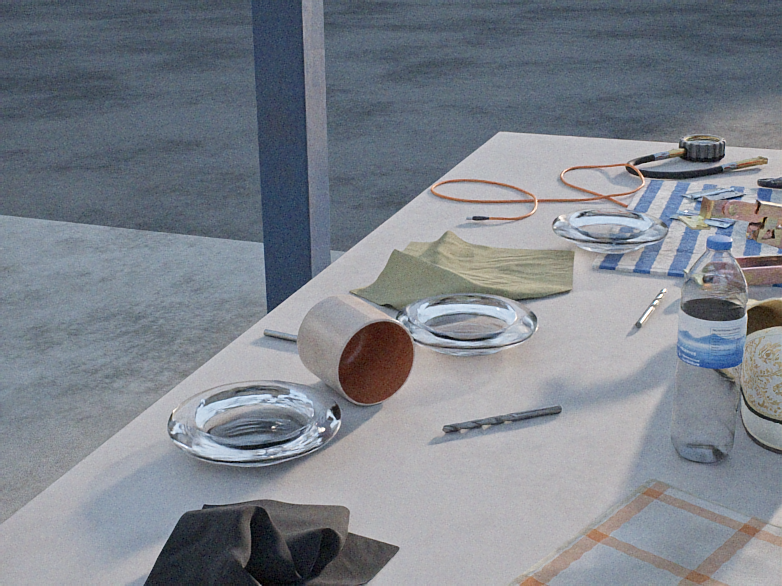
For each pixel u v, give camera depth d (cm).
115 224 413.9
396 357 101.0
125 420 264.3
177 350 303.0
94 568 75.5
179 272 362.7
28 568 75.6
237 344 111.3
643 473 86.4
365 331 104.9
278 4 239.7
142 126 576.2
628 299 121.5
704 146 176.6
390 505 82.6
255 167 491.9
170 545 75.0
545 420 95.0
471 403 98.2
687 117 578.6
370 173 479.3
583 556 75.8
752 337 92.3
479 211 153.9
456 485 85.1
